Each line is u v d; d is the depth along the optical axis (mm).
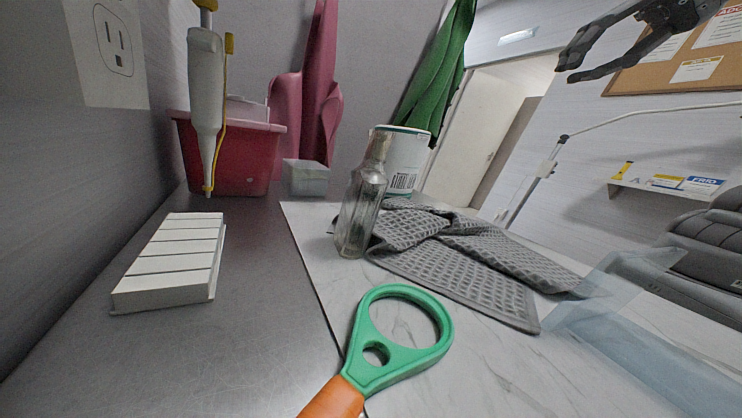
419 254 245
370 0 802
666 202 1222
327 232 265
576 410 116
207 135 235
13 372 98
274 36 753
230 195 338
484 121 2802
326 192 443
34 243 120
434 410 106
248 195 348
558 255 309
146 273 141
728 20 1081
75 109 145
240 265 190
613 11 276
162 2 283
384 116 1035
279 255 213
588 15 1535
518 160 1883
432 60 853
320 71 765
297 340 132
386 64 927
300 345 130
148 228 223
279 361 119
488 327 162
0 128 101
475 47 2280
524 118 2922
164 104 308
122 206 210
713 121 1111
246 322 139
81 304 133
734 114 1064
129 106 118
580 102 1552
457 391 116
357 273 199
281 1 718
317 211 330
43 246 126
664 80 1239
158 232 187
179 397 98
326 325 145
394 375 109
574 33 1596
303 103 865
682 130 1188
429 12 892
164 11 292
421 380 118
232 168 317
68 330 118
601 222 1438
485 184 3347
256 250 215
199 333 127
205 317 138
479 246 259
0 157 101
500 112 2822
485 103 2675
